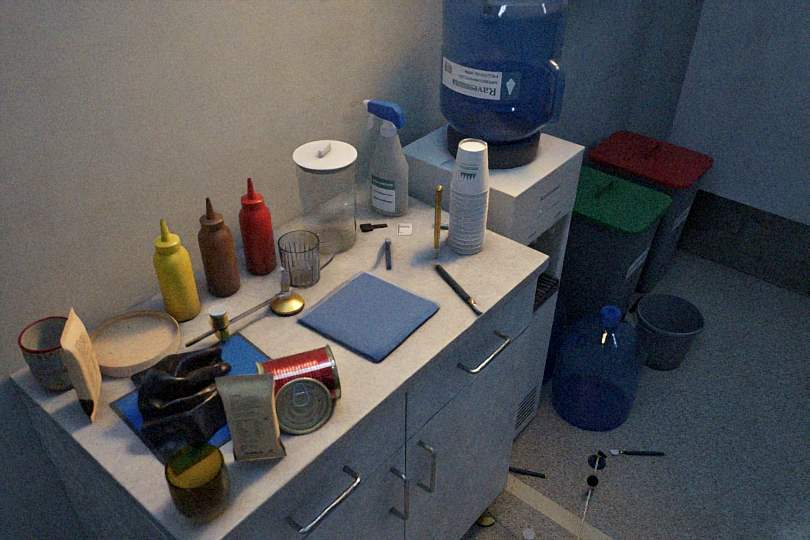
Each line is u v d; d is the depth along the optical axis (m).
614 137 2.730
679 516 1.982
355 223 1.551
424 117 1.808
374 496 1.292
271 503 0.985
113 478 1.001
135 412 1.094
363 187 1.682
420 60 1.700
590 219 2.264
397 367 1.184
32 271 1.125
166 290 1.228
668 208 2.523
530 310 1.548
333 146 1.393
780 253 2.788
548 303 1.926
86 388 1.038
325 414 1.072
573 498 2.028
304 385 1.053
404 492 1.304
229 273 1.306
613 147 2.639
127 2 1.073
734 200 2.811
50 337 1.146
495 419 1.652
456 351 1.324
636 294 2.809
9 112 1.001
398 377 1.165
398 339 1.223
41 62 1.009
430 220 1.564
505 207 1.528
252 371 1.169
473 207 1.390
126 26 1.087
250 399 0.931
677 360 2.424
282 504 1.048
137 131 1.174
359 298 1.318
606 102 2.724
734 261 2.932
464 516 1.758
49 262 1.142
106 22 1.060
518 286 1.385
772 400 2.348
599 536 1.927
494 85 1.447
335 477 1.145
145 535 1.040
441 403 1.365
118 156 1.165
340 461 1.137
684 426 2.252
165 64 1.165
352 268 1.414
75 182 1.123
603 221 2.238
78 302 1.215
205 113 1.267
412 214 1.584
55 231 1.129
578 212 2.283
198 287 1.358
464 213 1.397
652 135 2.977
